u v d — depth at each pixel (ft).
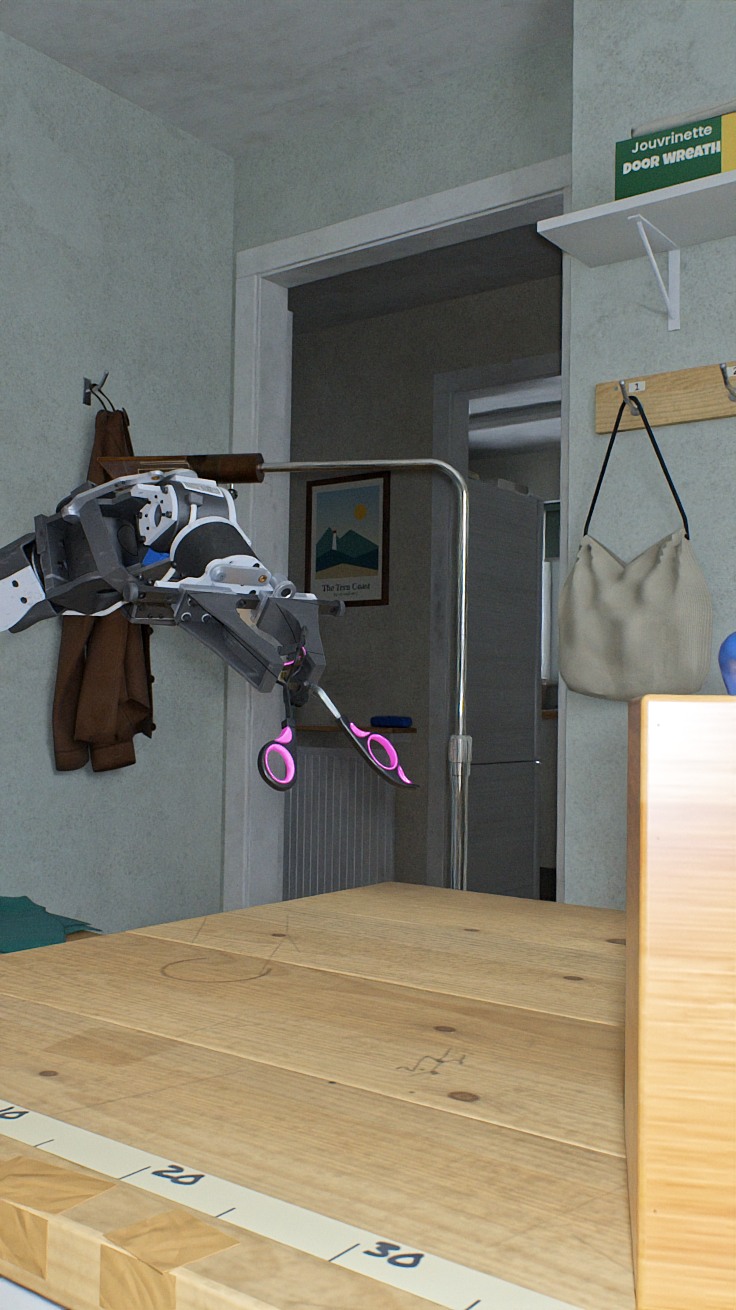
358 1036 2.047
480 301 13.080
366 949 2.770
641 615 6.428
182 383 9.441
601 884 6.788
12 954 2.659
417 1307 1.127
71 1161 1.470
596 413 6.854
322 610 2.912
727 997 1.112
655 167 6.091
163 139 9.297
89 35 8.135
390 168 8.942
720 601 6.426
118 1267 1.237
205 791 9.612
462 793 6.063
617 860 6.733
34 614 3.076
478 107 8.481
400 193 8.876
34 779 8.265
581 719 6.903
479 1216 1.330
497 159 8.367
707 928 1.118
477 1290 1.158
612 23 6.951
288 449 10.467
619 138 6.896
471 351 13.127
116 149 8.910
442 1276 1.185
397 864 13.473
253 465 6.320
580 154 7.047
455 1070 1.864
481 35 8.059
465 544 6.122
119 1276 1.236
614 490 6.831
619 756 6.750
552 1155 1.514
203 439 9.626
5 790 8.073
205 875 9.604
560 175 8.003
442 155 8.656
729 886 1.116
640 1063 1.128
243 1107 1.675
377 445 13.873
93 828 8.682
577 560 6.743
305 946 2.793
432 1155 1.508
